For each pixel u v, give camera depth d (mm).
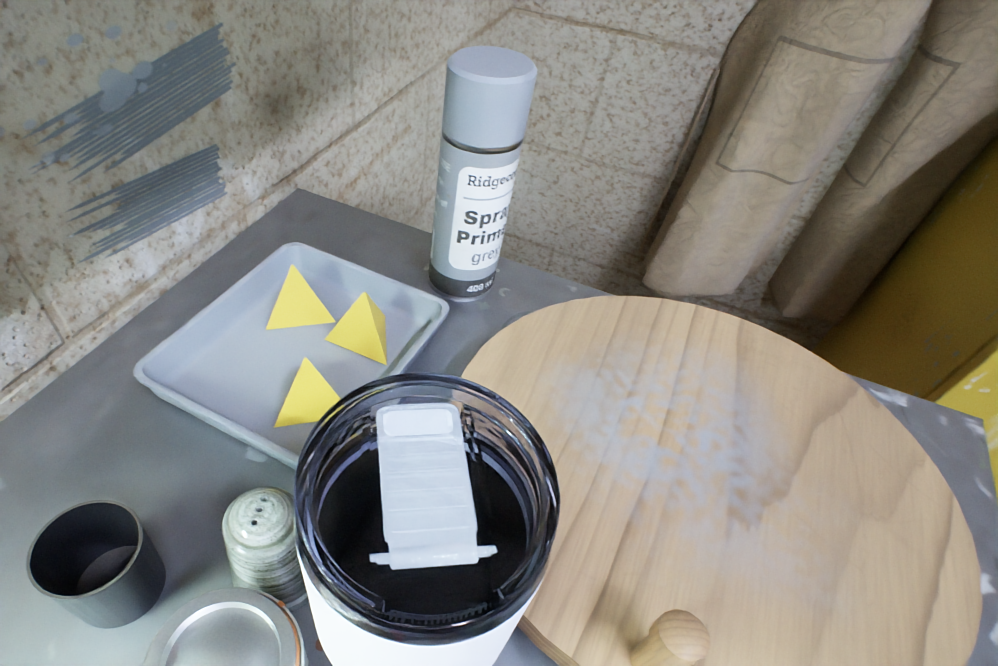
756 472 376
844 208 964
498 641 171
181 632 267
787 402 418
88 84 388
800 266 1060
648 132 1080
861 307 1072
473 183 448
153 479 400
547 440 384
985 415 719
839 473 379
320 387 421
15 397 431
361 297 457
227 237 578
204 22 453
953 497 371
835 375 438
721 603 318
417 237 603
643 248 1241
